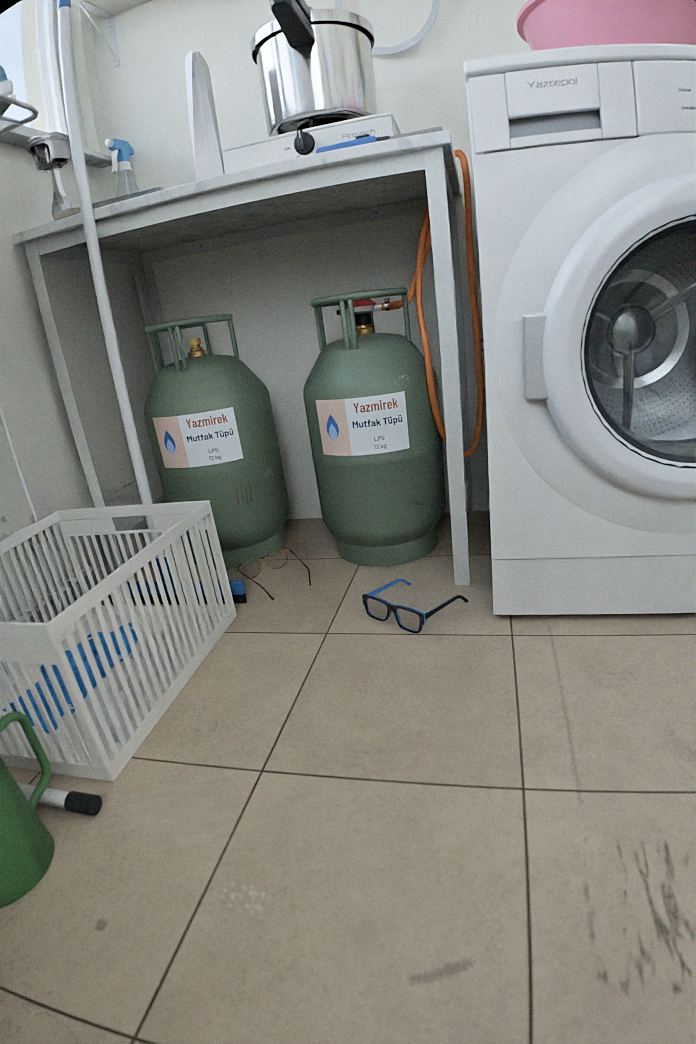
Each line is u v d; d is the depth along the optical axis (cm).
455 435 98.8
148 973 46.3
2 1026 40.4
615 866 51.2
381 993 43.2
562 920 47.0
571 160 66.5
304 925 50.0
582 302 69.8
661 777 60.4
